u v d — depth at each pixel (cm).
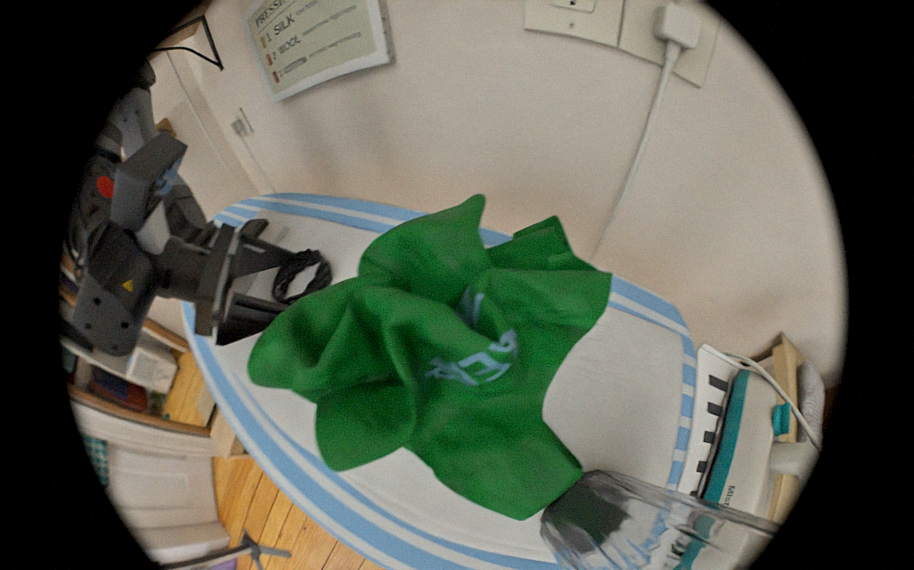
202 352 19.5
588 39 7.9
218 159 37.3
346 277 22.8
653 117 9.8
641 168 15.9
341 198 31.0
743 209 9.8
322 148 32.4
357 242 25.2
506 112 18.4
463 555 10.4
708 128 7.7
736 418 9.9
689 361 15.6
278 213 31.7
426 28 11.7
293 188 48.3
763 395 7.6
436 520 11.9
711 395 14.2
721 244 14.7
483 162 25.4
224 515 55.6
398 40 13.4
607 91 11.6
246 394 17.0
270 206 34.0
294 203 32.6
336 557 57.4
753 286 13.6
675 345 16.1
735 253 13.7
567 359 17.3
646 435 13.1
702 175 11.5
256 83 19.1
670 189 15.3
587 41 8.3
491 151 23.5
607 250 27.1
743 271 13.9
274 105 24.2
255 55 12.5
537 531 10.8
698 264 19.0
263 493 70.8
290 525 63.6
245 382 17.4
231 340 16.1
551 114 16.5
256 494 69.6
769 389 7.1
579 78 11.9
